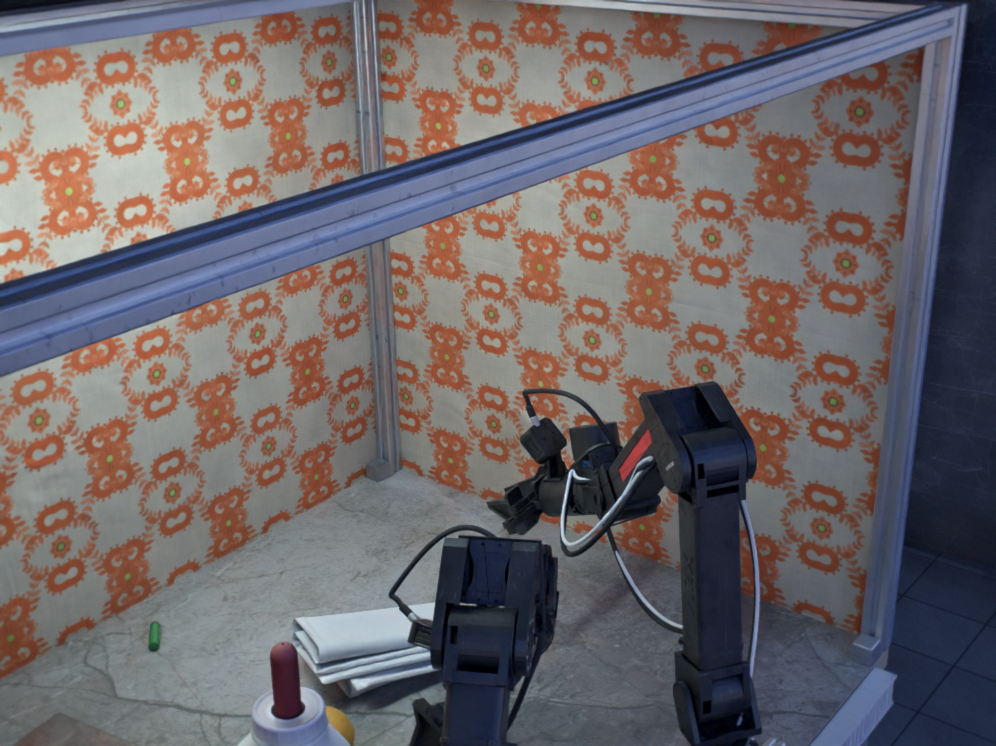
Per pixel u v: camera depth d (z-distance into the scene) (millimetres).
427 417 2084
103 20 1237
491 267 1893
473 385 1995
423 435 2104
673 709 1563
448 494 2080
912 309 1474
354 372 2055
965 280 2980
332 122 1889
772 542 1738
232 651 1690
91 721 1562
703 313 1688
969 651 2854
